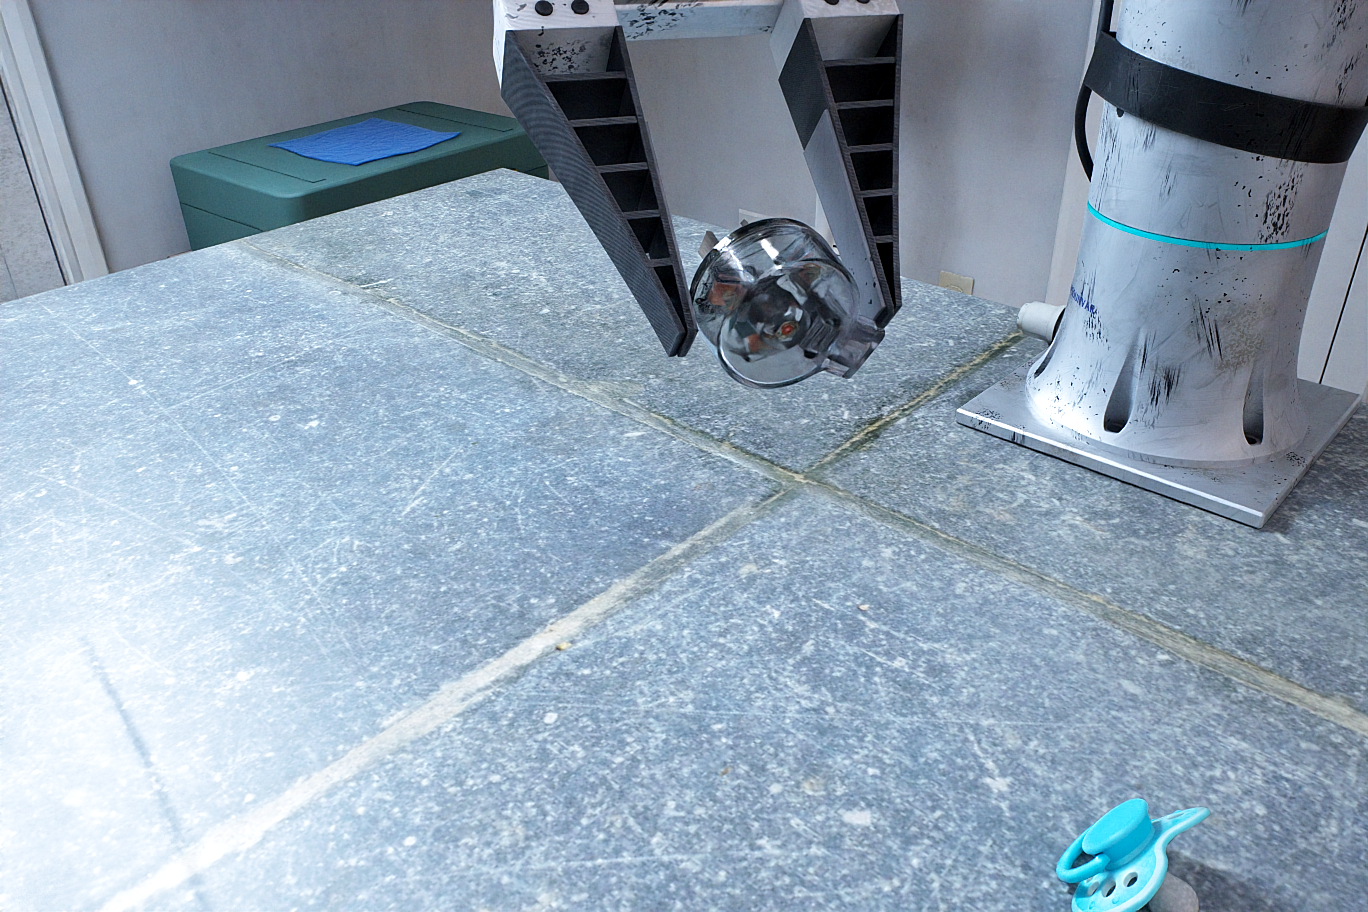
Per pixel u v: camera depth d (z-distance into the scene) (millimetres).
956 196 1991
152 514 592
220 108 1955
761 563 544
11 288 1801
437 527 577
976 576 532
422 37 2218
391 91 2205
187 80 1896
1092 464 613
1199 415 594
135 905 376
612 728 447
